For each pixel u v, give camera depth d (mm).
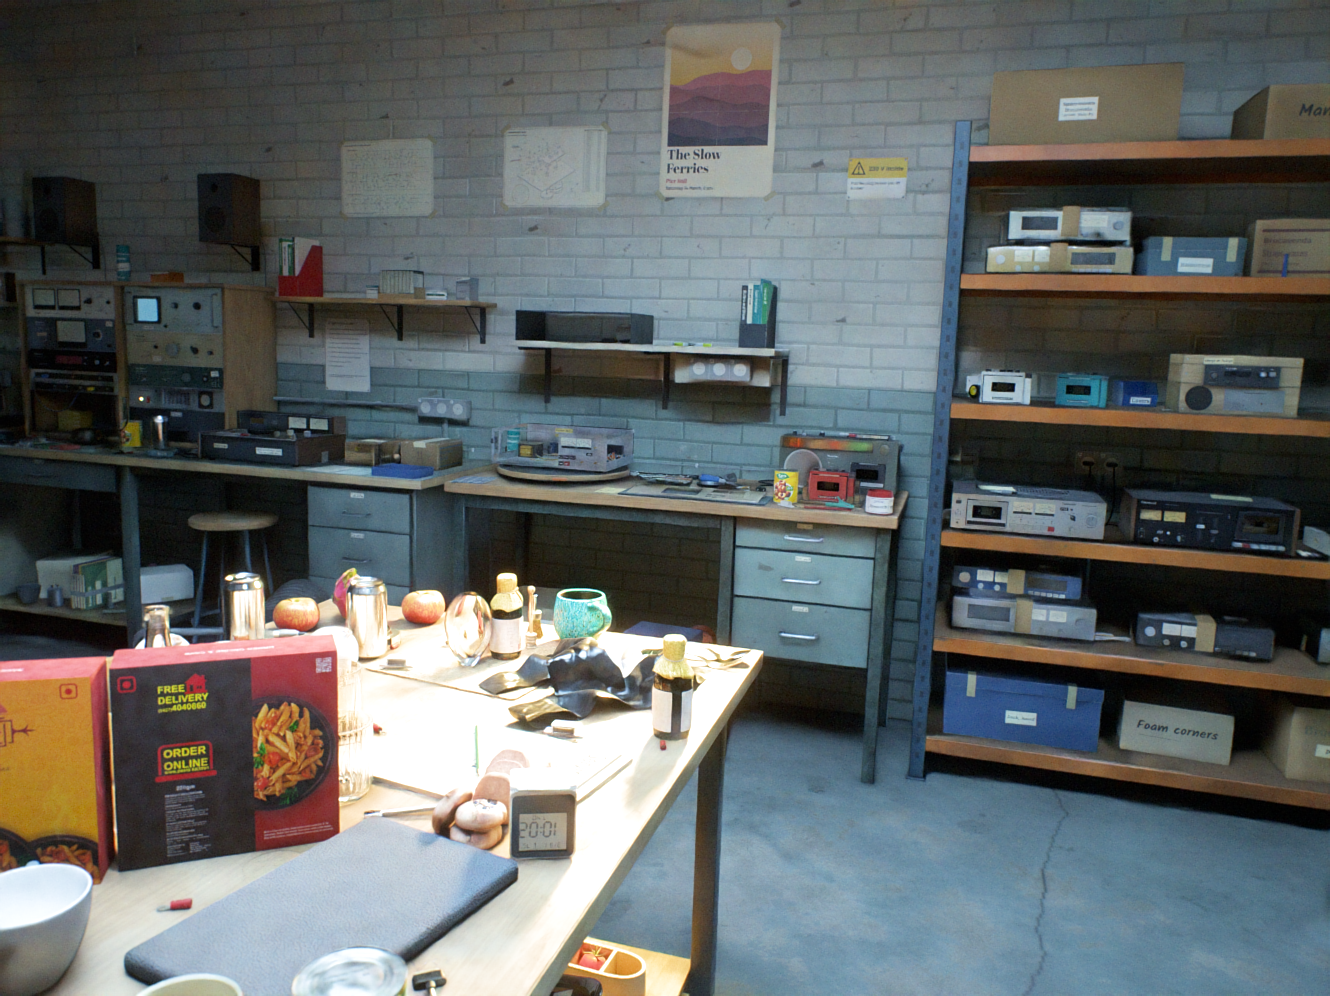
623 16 3639
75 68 4379
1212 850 2776
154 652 1030
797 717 3665
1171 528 2886
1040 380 3383
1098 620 3345
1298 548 2961
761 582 3168
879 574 3033
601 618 1775
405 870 992
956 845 2757
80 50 4356
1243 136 2906
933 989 2133
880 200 3459
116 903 954
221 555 4005
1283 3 3042
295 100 4081
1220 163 2947
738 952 2240
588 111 3726
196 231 4297
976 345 3426
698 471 3775
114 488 3840
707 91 3577
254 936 876
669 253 3701
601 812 1169
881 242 3476
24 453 3911
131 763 997
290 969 833
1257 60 3080
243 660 1023
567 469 3495
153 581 4233
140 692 991
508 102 3811
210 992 710
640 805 1190
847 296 3531
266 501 4375
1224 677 2870
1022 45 3267
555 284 3848
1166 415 2827
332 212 4093
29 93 4465
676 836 2756
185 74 4214
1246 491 3240
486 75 3825
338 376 4179
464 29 3826
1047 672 3196
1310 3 3024
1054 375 3369
